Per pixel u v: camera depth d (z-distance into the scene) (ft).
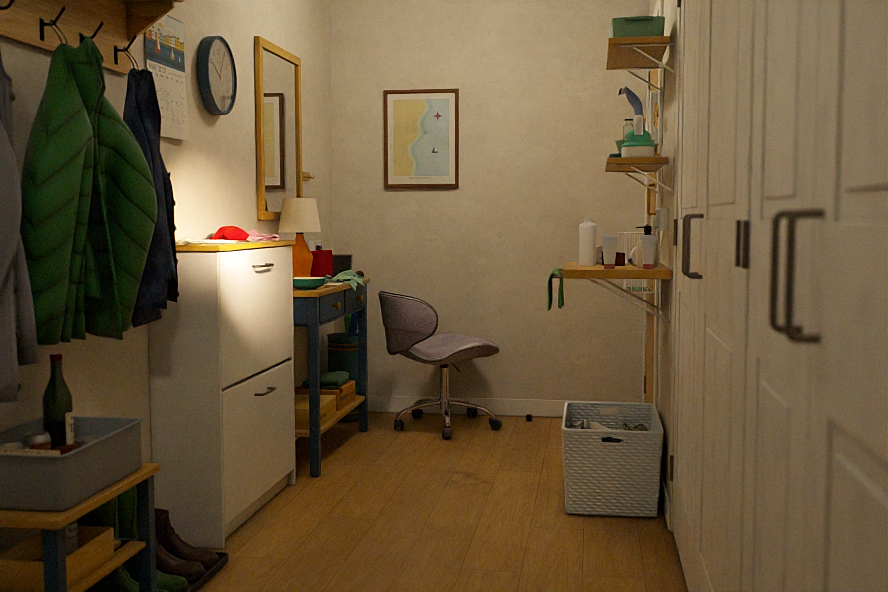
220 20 12.459
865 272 3.350
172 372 10.492
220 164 12.506
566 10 16.937
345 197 17.826
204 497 10.549
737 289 6.293
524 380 17.574
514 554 10.360
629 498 11.595
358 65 17.592
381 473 13.670
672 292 11.210
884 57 3.166
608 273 11.293
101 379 9.520
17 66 8.083
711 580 7.614
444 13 17.274
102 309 8.626
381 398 17.992
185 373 10.469
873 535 3.237
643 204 16.994
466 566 10.006
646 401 16.290
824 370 3.925
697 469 8.536
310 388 13.401
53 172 7.605
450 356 15.950
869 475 3.336
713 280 7.541
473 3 17.180
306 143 16.246
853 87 3.541
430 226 17.620
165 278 9.517
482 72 17.251
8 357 7.026
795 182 4.594
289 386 12.822
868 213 3.379
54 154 7.633
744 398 5.916
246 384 11.221
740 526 5.987
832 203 3.821
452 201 17.520
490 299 17.553
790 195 4.659
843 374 3.629
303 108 16.059
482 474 13.602
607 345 17.288
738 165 6.302
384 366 17.965
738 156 6.306
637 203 17.009
